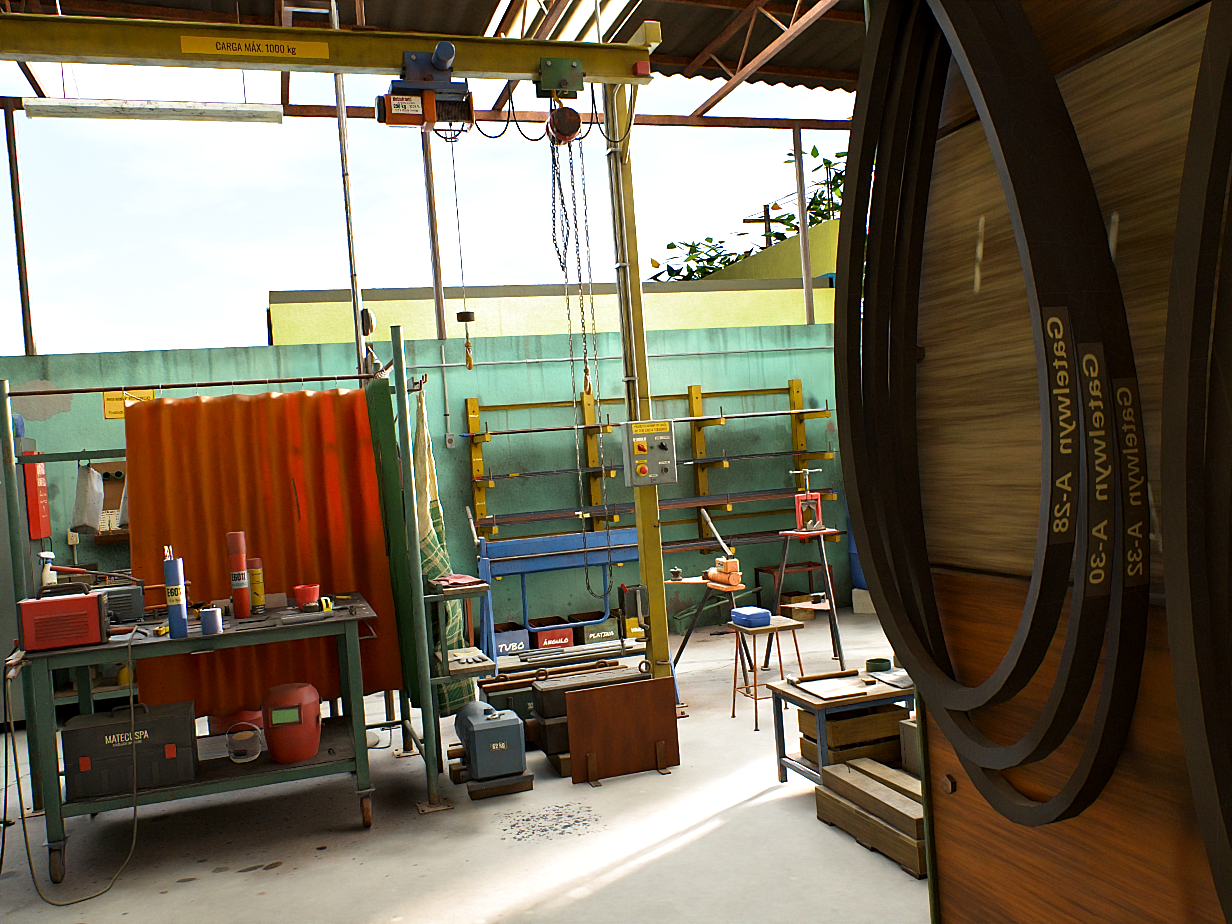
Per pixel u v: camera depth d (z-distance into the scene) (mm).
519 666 5676
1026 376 463
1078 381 393
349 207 5787
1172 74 378
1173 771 402
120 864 4060
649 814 4164
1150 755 412
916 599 533
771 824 3954
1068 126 422
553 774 4784
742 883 3446
